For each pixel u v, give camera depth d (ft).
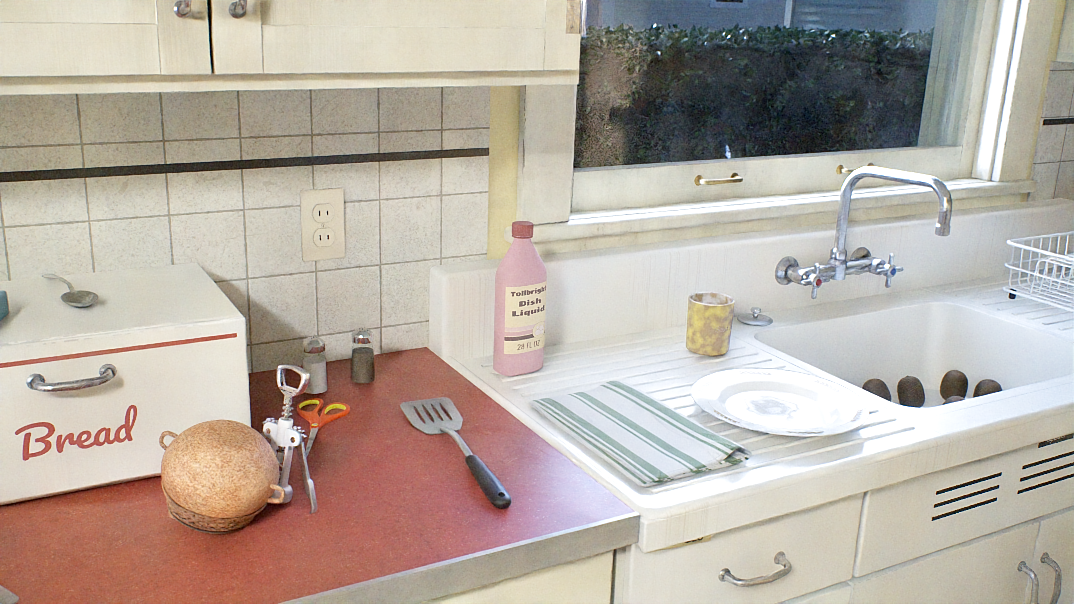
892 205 7.135
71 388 3.734
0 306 3.935
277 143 5.030
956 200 7.536
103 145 4.649
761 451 4.616
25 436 3.809
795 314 6.619
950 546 5.239
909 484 4.924
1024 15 7.353
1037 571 5.698
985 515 5.310
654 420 4.823
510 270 5.217
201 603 3.340
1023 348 6.544
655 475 4.288
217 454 3.626
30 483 3.867
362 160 5.260
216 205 4.969
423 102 5.340
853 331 6.670
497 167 5.685
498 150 5.659
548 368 5.543
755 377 5.323
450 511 3.973
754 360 5.768
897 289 7.208
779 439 4.759
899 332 6.887
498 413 4.893
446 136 5.456
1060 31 7.670
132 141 4.704
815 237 6.683
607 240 6.111
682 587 4.343
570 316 5.901
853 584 4.923
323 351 4.987
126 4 3.631
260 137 4.981
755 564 4.530
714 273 6.343
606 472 4.378
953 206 7.538
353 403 4.951
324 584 3.467
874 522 4.872
